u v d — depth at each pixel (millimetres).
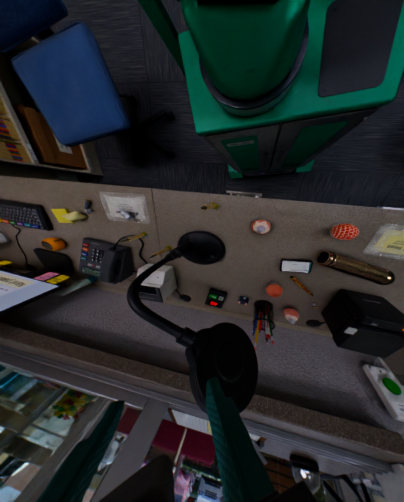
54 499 64
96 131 650
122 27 797
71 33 511
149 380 353
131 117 895
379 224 361
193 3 150
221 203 412
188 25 166
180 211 448
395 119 765
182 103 902
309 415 318
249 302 576
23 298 471
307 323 566
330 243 407
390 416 352
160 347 463
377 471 312
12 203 551
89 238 562
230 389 196
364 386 407
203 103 286
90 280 670
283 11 144
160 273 511
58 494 65
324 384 404
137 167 1142
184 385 349
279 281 501
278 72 200
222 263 511
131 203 466
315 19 216
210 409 123
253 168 692
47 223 567
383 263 405
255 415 319
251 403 329
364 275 366
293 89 254
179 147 1020
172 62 825
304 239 415
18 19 475
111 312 575
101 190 466
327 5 209
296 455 405
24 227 623
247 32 161
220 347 235
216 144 377
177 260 545
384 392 372
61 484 69
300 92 254
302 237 414
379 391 381
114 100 586
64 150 976
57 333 478
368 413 354
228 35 165
